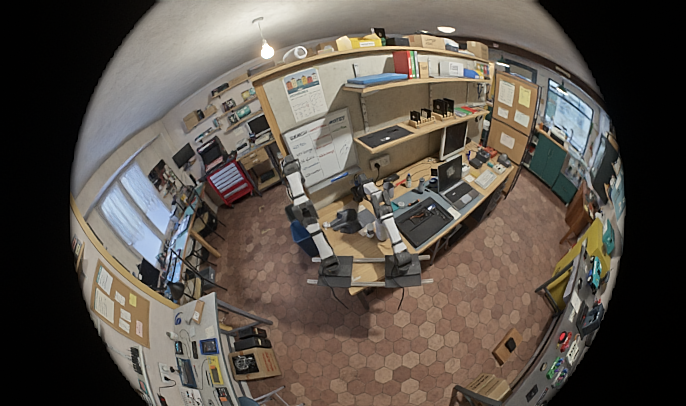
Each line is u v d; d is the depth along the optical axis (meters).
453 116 1.119
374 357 1.147
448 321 1.201
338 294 1.641
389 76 0.713
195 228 2.133
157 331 0.475
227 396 0.374
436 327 1.200
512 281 1.185
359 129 1.099
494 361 0.729
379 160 1.294
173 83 0.772
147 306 0.511
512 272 1.247
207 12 0.225
